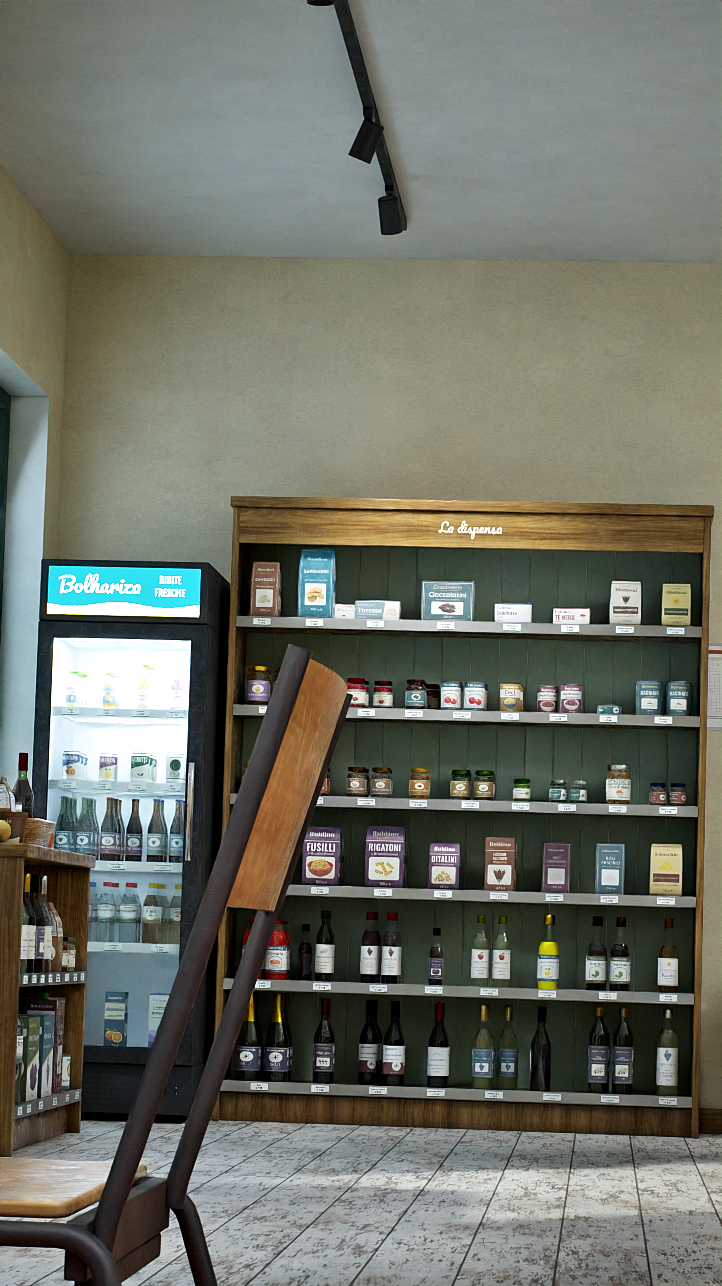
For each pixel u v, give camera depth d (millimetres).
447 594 11186
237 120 9761
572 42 8807
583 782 11093
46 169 10465
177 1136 10106
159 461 11646
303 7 8558
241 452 11625
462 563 11497
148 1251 2410
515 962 11337
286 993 11237
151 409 11669
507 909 11358
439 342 11605
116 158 10286
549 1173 8972
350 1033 11360
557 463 11525
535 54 8937
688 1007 11271
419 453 11570
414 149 10047
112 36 8893
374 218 11020
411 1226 7139
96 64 9184
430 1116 11024
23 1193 2181
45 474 11370
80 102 9609
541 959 11039
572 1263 6412
